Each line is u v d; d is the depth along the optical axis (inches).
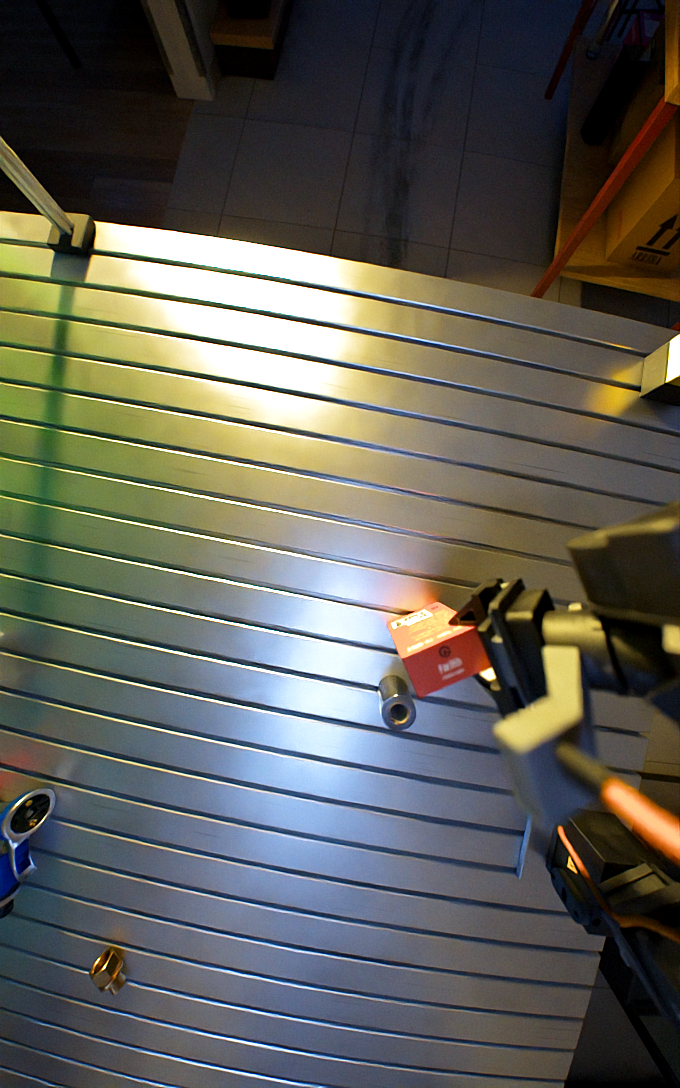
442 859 13.29
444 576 13.57
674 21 20.75
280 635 13.43
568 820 12.23
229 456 13.76
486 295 14.05
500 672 7.58
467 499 13.70
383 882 13.07
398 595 13.53
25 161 45.23
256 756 13.24
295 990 12.86
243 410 13.78
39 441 13.68
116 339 13.87
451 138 45.76
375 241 45.01
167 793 13.15
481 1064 12.76
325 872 13.07
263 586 13.98
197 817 13.13
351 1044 12.77
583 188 38.11
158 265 14.01
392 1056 12.76
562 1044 12.81
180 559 13.52
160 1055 12.71
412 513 13.66
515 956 12.97
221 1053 12.71
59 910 12.91
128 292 14.19
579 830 11.62
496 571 13.59
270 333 13.92
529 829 12.88
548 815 3.52
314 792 13.20
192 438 13.72
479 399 13.87
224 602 13.47
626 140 35.61
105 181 45.15
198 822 13.11
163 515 13.59
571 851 11.27
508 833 13.24
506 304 14.04
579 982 12.93
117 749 13.21
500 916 13.04
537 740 3.69
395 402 13.84
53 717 13.23
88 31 46.21
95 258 14.01
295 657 13.40
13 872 11.73
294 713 13.60
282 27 44.68
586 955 13.01
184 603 13.46
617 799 2.87
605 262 37.74
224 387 13.81
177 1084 12.63
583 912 10.34
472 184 45.47
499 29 46.64
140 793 13.14
